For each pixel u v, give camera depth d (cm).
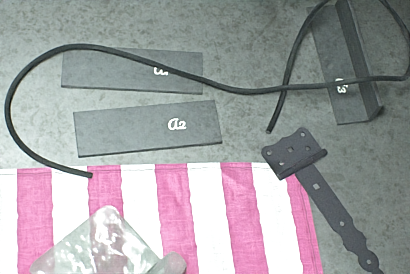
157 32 92.5
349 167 89.0
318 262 83.9
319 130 90.3
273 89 90.6
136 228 82.6
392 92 93.7
